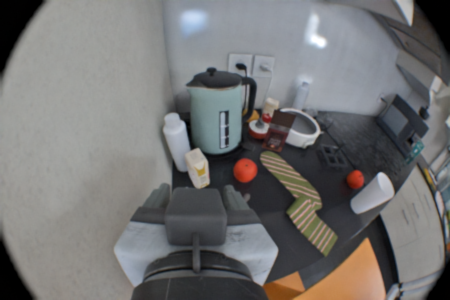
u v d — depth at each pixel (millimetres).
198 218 62
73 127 61
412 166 477
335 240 263
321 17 298
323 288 224
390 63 415
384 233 879
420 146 458
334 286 220
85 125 75
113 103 118
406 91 620
